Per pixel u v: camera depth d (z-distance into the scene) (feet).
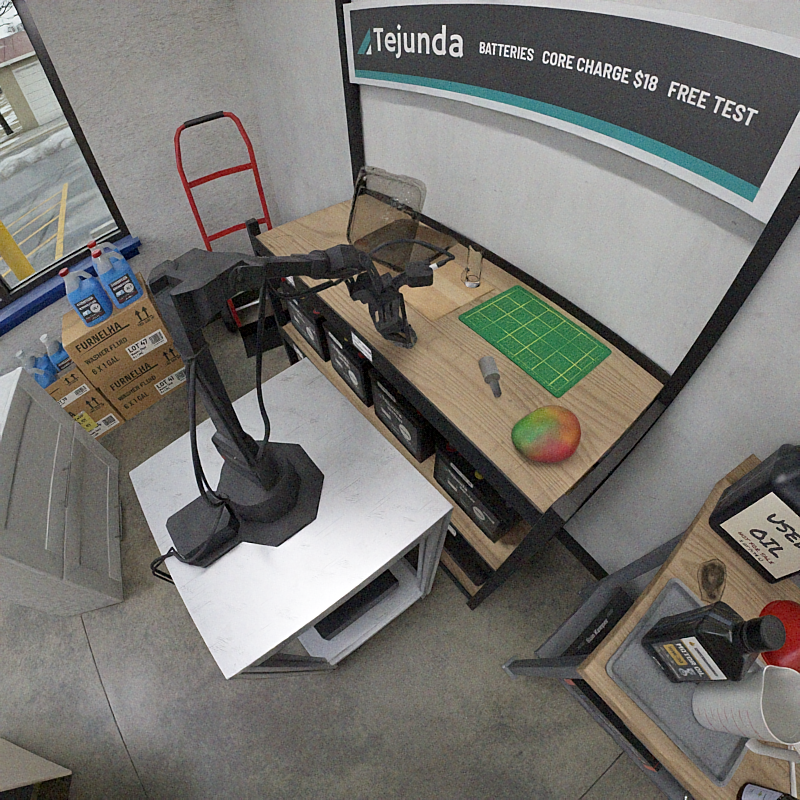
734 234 1.577
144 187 5.144
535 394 2.452
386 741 3.579
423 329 2.831
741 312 1.758
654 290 2.207
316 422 2.579
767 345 1.701
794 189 1.138
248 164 5.048
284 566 2.027
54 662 3.886
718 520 2.029
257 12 3.687
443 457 3.134
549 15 1.527
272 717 3.734
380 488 2.289
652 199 1.877
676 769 1.340
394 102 3.080
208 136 5.230
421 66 2.447
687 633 1.389
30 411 3.845
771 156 1.153
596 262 2.483
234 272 1.235
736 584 1.871
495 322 2.843
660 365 2.457
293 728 3.664
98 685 3.783
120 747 3.350
